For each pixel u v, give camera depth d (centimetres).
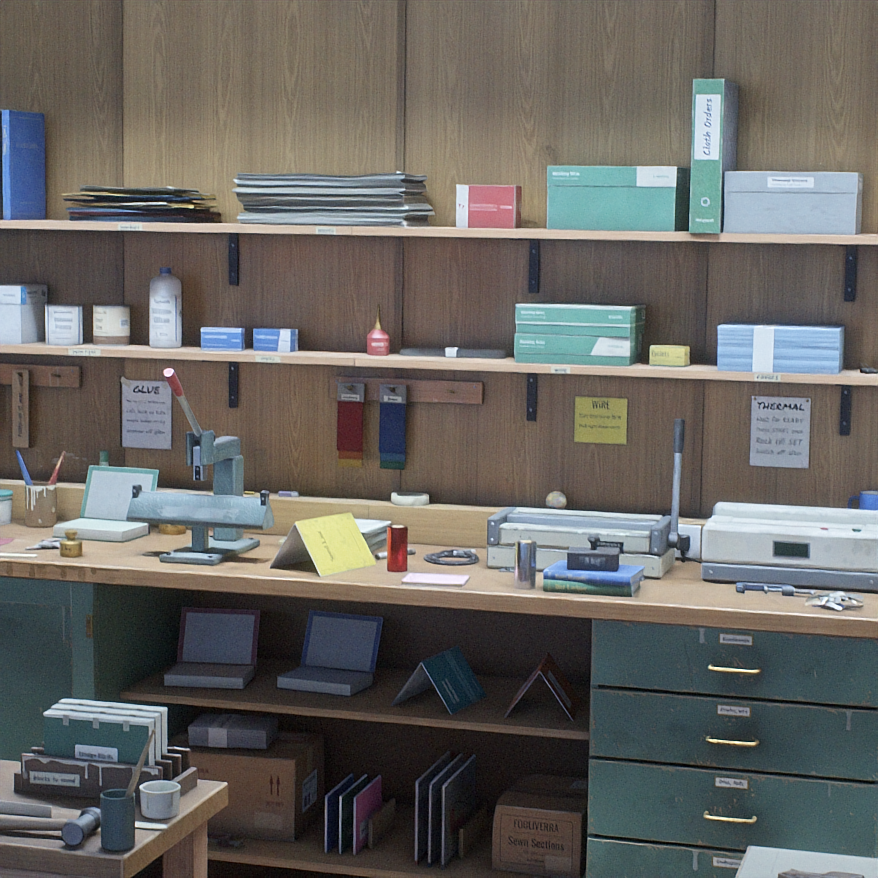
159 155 556.9
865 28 500.5
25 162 552.4
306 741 533.9
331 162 543.2
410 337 542.3
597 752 470.3
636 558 489.2
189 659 538.0
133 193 538.5
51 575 501.9
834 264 508.8
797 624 450.9
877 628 446.0
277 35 543.6
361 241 543.2
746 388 518.4
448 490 544.0
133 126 558.2
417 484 546.3
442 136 533.8
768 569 481.1
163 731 372.2
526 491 537.9
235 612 540.0
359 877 540.0
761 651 456.8
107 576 497.6
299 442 554.5
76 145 563.6
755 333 493.9
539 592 471.2
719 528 483.5
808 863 322.9
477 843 518.9
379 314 531.0
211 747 528.0
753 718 459.0
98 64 559.1
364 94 538.5
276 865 505.3
